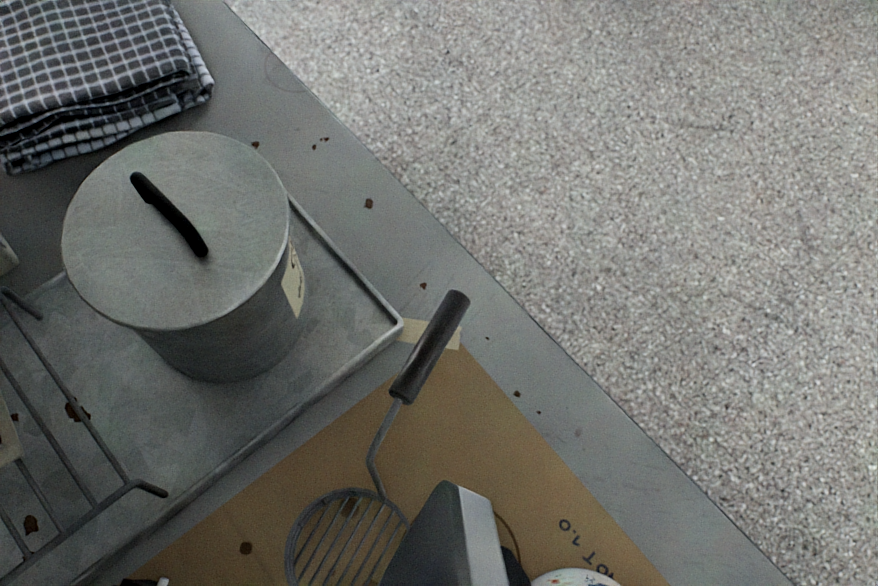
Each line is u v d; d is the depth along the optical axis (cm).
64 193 58.2
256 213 42.5
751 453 141.0
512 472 49.9
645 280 155.3
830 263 157.3
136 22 57.4
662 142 169.2
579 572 42.6
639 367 147.6
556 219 160.9
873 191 164.6
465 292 55.2
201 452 49.9
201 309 40.1
